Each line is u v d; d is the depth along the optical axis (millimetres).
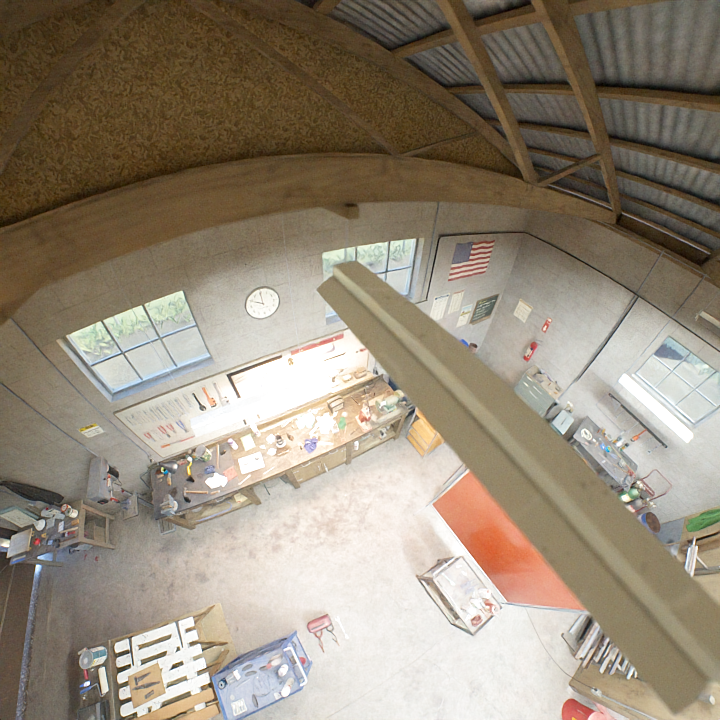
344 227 2085
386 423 3351
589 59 616
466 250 3088
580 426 3267
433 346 535
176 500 2285
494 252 3457
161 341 1876
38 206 831
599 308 2864
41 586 1552
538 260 3532
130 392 1878
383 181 671
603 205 2453
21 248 275
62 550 1962
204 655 1609
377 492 3440
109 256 410
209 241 1567
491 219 2956
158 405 2084
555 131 1368
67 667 1086
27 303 960
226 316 2021
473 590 1874
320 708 1380
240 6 664
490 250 3358
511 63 917
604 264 2595
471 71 1145
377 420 3344
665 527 2158
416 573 2585
